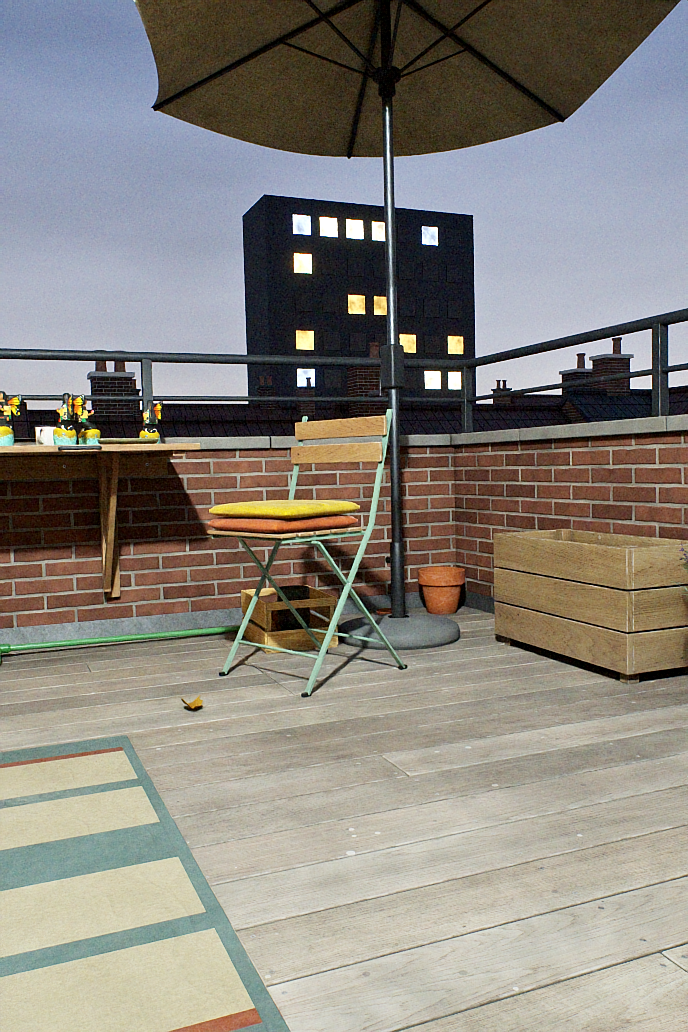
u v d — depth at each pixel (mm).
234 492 3610
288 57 3400
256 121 3662
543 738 2051
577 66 3222
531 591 2904
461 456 3938
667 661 2538
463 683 2578
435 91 3619
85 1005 1061
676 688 2461
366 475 3836
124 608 3459
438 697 2432
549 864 1411
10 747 2084
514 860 1428
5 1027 1023
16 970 1140
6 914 1285
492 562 3738
